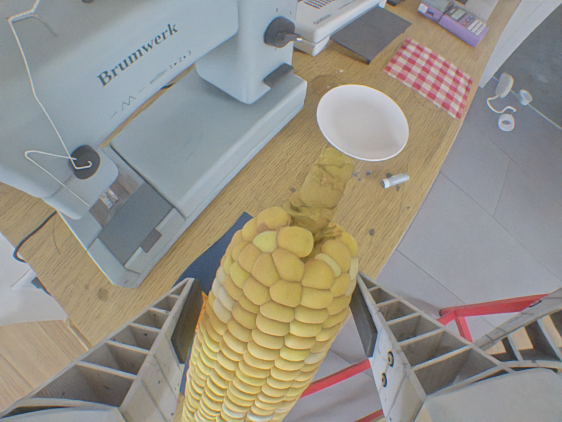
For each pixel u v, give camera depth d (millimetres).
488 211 1307
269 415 88
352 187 450
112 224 335
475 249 1230
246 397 81
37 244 372
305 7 511
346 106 495
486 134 1489
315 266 77
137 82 205
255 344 77
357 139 472
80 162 189
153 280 378
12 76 136
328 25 496
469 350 58
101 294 361
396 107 493
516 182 1396
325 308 78
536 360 59
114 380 53
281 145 465
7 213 384
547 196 1393
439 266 1188
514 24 1229
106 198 318
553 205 1376
